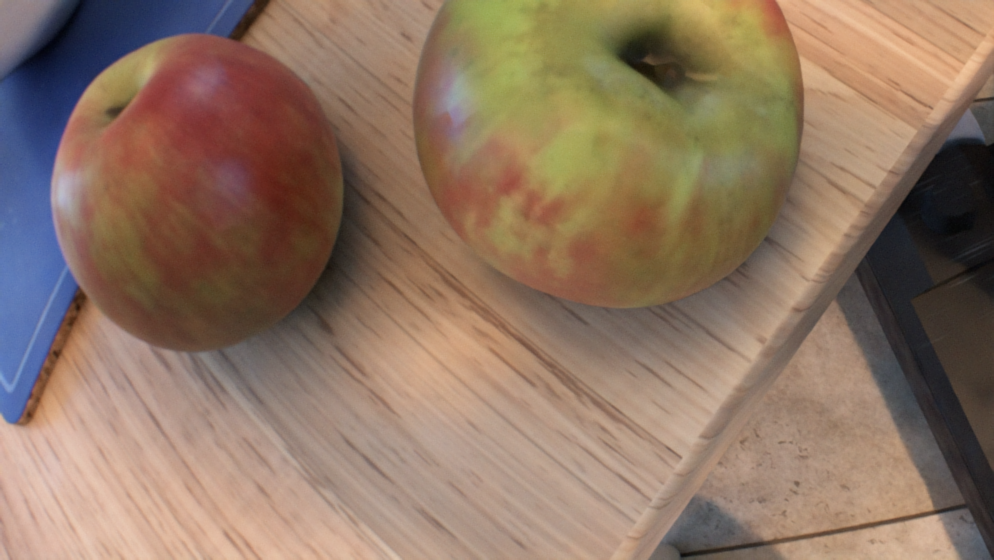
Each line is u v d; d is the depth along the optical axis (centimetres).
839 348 94.6
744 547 89.2
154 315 13.1
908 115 19.5
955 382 74.9
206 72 13.3
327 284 18.2
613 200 12.7
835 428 92.5
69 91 18.7
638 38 13.8
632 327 18.2
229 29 19.2
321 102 19.3
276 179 14.3
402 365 17.8
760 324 18.3
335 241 17.2
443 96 12.6
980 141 86.0
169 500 16.6
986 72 22.2
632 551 17.2
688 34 14.0
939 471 91.6
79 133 12.4
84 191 11.7
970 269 76.0
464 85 12.4
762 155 14.3
